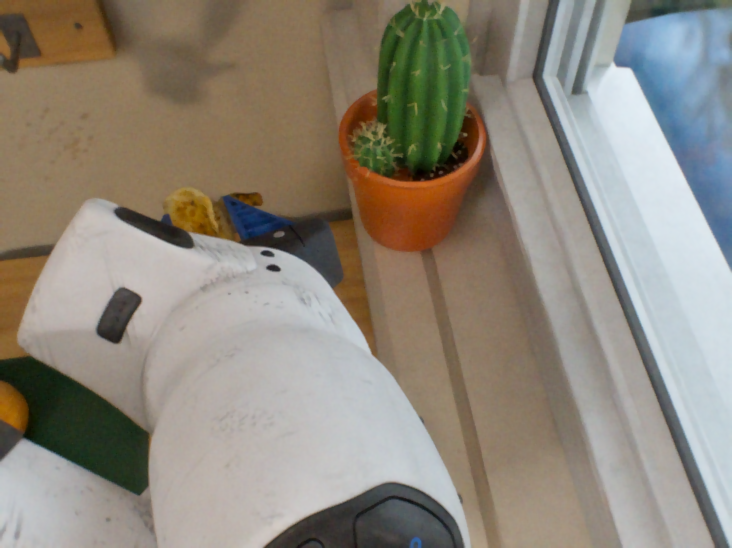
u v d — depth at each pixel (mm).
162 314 299
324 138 770
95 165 755
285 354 237
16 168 743
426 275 500
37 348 301
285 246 392
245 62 682
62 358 302
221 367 239
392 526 191
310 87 715
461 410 451
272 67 690
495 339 473
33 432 705
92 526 234
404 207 462
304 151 781
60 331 299
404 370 462
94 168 758
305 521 183
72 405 719
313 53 685
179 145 750
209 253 304
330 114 746
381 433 209
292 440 201
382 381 241
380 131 441
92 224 293
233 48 668
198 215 541
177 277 297
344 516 186
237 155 772
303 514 184
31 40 609
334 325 285
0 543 211
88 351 301
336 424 206
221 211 530
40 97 680
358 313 777
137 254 295
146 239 294
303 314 280
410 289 494
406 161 458
